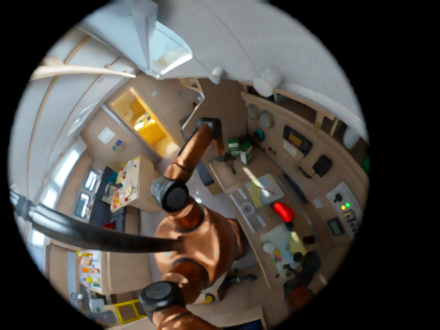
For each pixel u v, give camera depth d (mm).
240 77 110
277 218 544
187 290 203
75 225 119
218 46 82
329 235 283
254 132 787
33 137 234
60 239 86
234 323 130
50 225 78
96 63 344
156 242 271
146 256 1522
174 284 201
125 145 2406
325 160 265
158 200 309
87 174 2338
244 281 622
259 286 427
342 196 202
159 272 1325
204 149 408
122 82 1346
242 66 89
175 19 61
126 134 2264
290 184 596
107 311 480
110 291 666
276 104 417
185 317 96
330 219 287
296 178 549
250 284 519
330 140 213
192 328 69
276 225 525
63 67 122
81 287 745
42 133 325
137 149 2622
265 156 815
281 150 599
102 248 146
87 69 243
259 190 696
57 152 957
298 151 449
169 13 52
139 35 85
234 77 120
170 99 2014
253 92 567
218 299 444
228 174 899
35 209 65
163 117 2247
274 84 64
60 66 110
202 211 433
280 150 610
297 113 358
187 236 372
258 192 692
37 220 60
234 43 64
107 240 158
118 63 576
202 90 593
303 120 309
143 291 169
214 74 127
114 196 1764
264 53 51
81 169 1900
